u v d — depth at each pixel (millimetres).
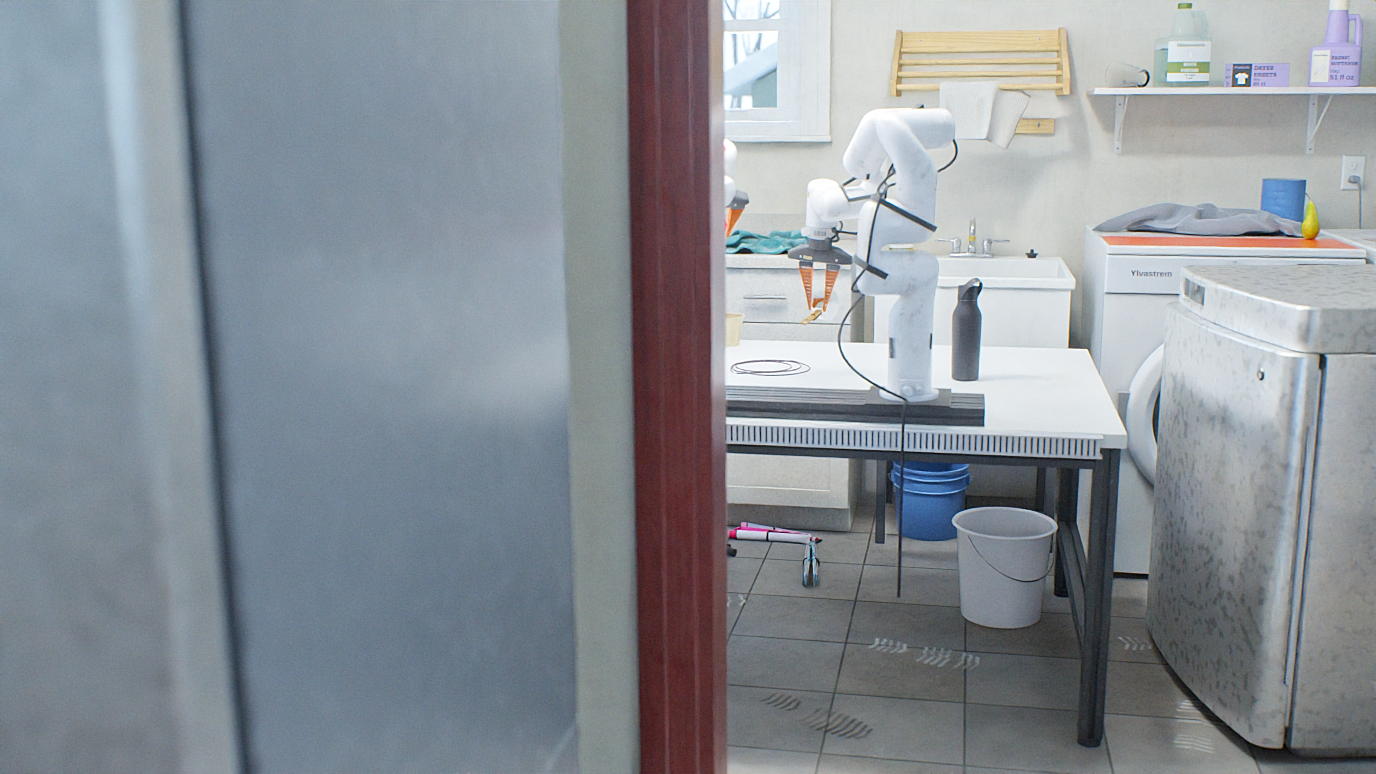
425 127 1048
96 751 762
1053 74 4114
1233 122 4273
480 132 1168
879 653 3332
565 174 1882
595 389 1938
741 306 4142
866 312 4645
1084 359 3459
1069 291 3887
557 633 1446
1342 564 2639
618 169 1865
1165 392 3221
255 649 815
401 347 1017
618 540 1979
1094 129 4366
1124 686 3120
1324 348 2564
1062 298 3895
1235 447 2766
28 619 753
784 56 4587
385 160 978
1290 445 2599
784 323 4130
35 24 676
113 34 669
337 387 914
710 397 1905
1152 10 4255
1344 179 4233
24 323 713
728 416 2845
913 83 4456
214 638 769
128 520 725
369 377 964
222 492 787
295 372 855
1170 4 4241
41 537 739
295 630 865
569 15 1835
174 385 722
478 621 1202
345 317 923
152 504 720
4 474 736
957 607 3634
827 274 3199
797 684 3157
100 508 727
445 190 1094
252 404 804
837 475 4188
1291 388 2580
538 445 1360
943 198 4512
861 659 3296
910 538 4223
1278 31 4190
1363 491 2607
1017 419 2800
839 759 2788
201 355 771
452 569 1136
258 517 815
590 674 2033
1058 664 3251
